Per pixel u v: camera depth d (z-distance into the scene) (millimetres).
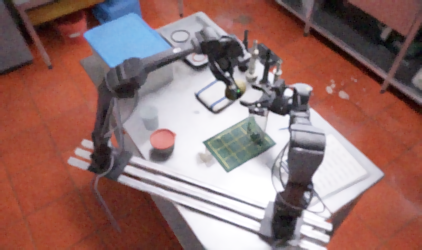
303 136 824
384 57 2727
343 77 2822
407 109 2612
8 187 2232
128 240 2019
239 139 1387
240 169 1306
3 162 2347
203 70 1634
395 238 2017
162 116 1465
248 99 1521
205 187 1252
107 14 3029
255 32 3182
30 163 2341
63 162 2344
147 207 2143
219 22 3276
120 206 2148
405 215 2102
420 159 2343
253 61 1495
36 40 2668
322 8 3130
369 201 2159
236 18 3313
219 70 1065
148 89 1527
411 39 2293
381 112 2595
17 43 2694
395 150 2388
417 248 1981
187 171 1302
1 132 2501
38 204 2159
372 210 2123
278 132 1411
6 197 2189
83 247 1995
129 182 1252
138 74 983
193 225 1175
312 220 1164
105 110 1064
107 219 2097
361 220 2085
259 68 1640
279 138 1393
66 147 2418
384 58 2720
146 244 2004
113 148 1233
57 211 2130
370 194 2188
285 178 1265
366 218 2092
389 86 2758
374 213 2111
